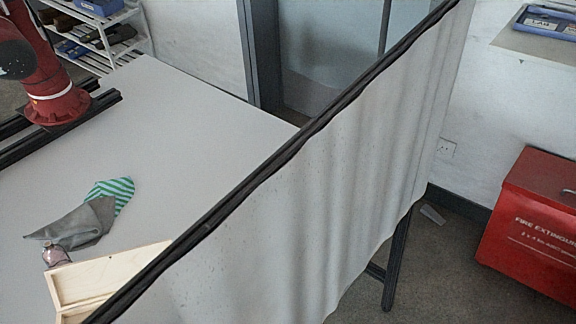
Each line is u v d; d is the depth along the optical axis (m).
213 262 0.648
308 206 0.841
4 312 1.268
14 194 1.546
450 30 1.037
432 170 2.299
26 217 1.480
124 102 1.860
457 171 2.213
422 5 2.056
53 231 1.432
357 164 0.949
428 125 1.243
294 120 2.892
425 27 0.946
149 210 1.481
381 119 0.941
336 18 2.357
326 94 2.700
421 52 0.966
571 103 1.739
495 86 1.861
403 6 2.110
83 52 3.241
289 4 2.485
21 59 1.382
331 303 1.195
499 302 2.037
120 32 2.966
